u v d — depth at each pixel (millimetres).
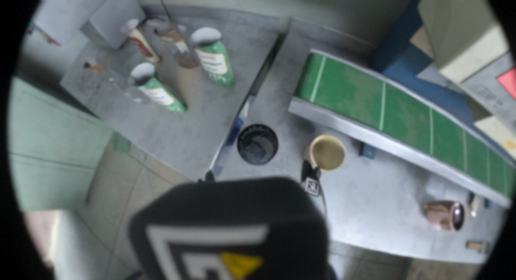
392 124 295
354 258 868
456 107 279
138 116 451
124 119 449
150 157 1128
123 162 1114
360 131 302
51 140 595
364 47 445
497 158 247
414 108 307
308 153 325
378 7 319
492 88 84
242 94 462
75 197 822
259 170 375
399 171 360
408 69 288
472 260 230
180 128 434
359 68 339
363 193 349
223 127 432
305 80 331
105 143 1075
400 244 297
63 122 665
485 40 63
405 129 291
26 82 375
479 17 62
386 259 837
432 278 507
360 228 322
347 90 321
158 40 564
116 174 1080
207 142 419
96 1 351
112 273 791
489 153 256
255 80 492
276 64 471
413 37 183
